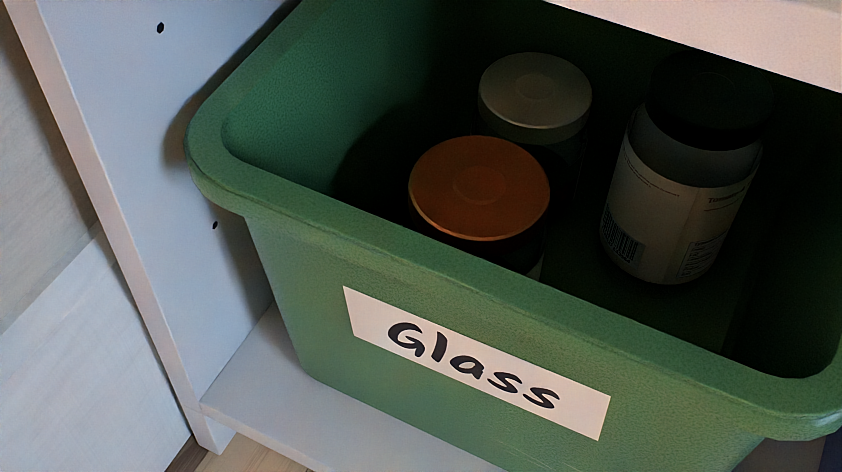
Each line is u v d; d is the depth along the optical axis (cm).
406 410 48.5
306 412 51.0
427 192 44.7
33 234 40.2
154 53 35.6
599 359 31.7
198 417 53.5
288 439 49.9
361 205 54.6
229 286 49.5
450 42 59.3
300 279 41.9
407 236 33.9
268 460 57.3
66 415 44.1
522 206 44.2
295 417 50.8
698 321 54.9
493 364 39.0
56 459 44.8
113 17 32.6
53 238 41.5
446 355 40.5
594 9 19.5
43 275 41.9
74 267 42.6
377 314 40.7
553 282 56.6
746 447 35.5
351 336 44.2
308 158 46.1
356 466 49.0
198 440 57.1
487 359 38.9
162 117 37.8
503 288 32.4
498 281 32.6
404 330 40.6
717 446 35.4
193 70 38.6
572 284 56.5
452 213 43.8
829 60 17.7
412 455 49.4
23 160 37.8
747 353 48.0
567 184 56.2
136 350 47.9
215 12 38.5
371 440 50.0
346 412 51.0
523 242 44.1
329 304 42.5
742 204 61.0
